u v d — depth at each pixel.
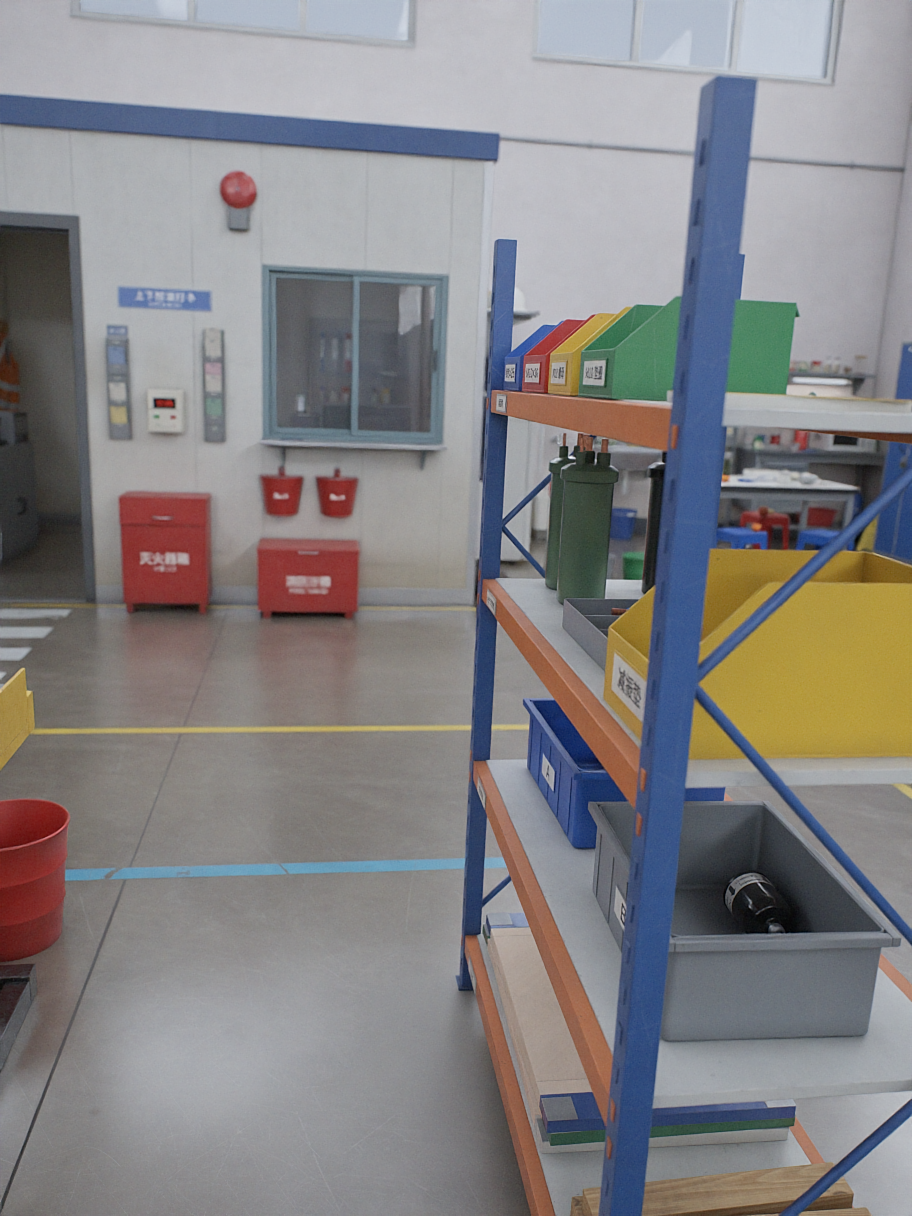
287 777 3.351
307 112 7.977
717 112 0.844
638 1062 1.063
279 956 2.324
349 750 3.615
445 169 5.421
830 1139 1.825
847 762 1.082
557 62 8.145
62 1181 1.659
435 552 5.920
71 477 8.315
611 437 1.135
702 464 0.916
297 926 2.453
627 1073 1.065
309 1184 1.674
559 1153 1.583
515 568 7.271
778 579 1.258
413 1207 1.637
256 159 5.279
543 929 1.463
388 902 2.582
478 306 5.614
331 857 2.810
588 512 1.724
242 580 5.800
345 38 7.870
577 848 1.718
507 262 1.870
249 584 5.812
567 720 2.059
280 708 4.035
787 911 1.417
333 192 5.370
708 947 1.175
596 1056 1.191
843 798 3.372
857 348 9.070
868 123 8.606
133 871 2.685
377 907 2.556
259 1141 1.763
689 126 8.407
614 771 1.113
